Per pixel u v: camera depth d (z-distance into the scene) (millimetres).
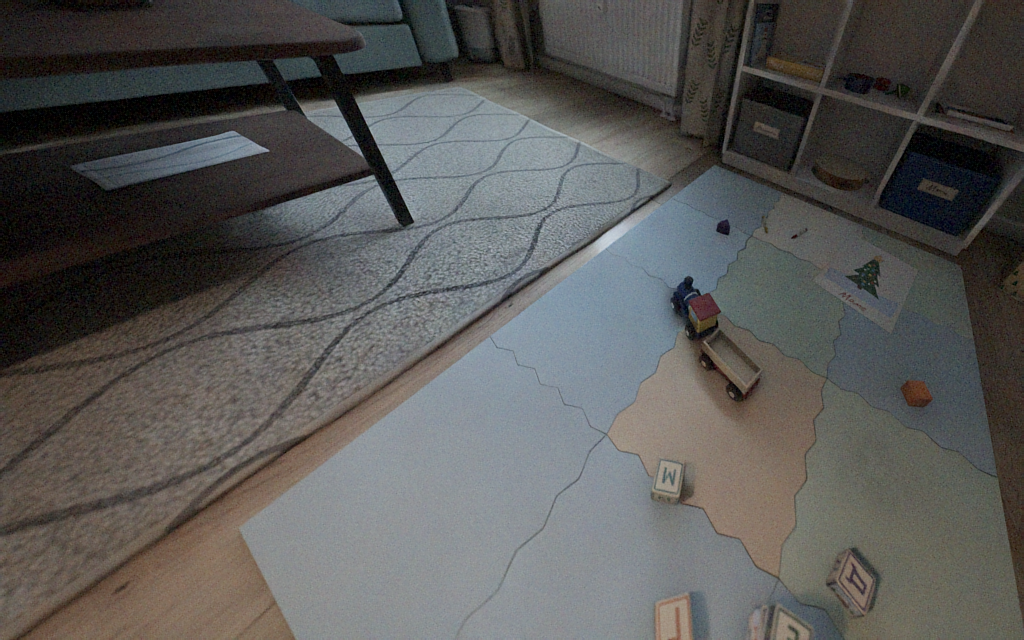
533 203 954
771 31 1186
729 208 1075
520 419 518
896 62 1111
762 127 1191
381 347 572
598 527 433
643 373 604
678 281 793
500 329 631
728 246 923
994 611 425
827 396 620
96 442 430
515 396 543
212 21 555
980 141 1093
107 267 619
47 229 492
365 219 810
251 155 696
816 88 1030
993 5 939
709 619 385
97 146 651
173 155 659
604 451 501
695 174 1240
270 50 515
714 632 378
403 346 579
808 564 435
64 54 389
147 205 554
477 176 1019
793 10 1195
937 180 987
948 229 1032
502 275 730
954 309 854
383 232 785
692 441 528
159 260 646
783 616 321
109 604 342
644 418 545
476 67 1847
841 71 1206
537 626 364
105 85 883
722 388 603
